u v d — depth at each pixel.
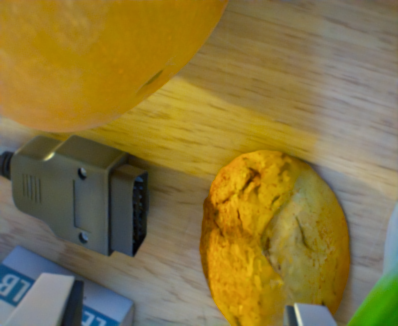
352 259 0.376
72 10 0.247
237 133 0.374
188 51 0.292
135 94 0.290
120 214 0.381
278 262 0.357
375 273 0.374
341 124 0.356
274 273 0.357
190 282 0.410
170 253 0.408
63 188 0.387
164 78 0.303
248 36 0.356
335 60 0.347
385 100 0.346
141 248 0.413
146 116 0.387
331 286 0.364
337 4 0.339
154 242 0.409
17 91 0.267
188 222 0.399
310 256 0.356
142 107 0.386
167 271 0.413
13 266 0.425
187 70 0.372
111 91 0.271
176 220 0.401
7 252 0.444
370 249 0.371
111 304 0.420
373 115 0.350
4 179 0.428
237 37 0.358
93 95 0.269
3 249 0.444
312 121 0.360
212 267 0.378
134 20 0.255
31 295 0.152
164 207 0.400
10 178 0.406
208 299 0.410
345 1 0.337
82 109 0.275
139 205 0.385
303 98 0.358
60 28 0.250
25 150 0.394
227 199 0.369
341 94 0.351
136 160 0.397
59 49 0.253
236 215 0.363
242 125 0.372
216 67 0.366
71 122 0.283
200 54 0.367
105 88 0.268
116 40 0.256
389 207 0.361
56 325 0.143
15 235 0.438
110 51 0.257
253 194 0.360
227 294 0.374
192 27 0.275
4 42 0.255
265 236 0.358
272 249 0.357
